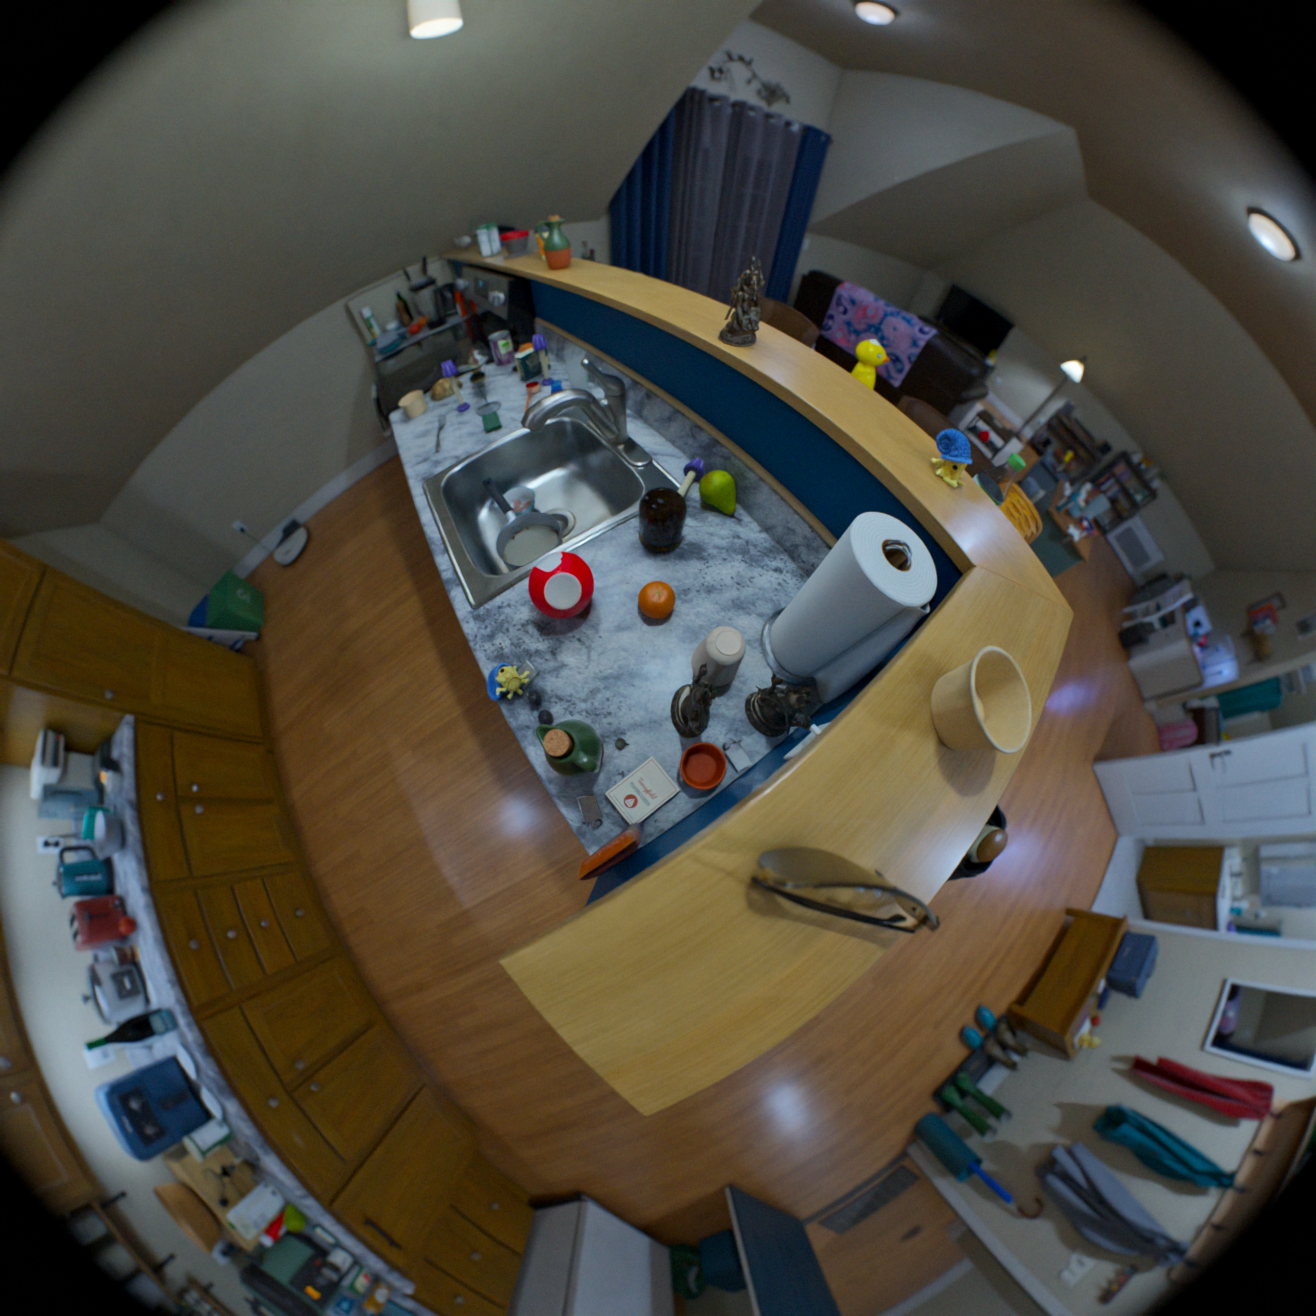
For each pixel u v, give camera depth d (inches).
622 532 25.63
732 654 18.74
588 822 19.29
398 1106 21.27
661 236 55.72
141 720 19.65
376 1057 25.88
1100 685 64.01
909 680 10.05
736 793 17.17
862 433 14.26
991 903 45.83
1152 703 58.58
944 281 91.67
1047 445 101.04
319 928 35.38
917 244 67.54
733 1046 6.40
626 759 20.65
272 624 59.73
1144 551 74.38
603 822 19.43
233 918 21.61
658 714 21.56
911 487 13.18
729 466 24.85
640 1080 5.93
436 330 42.07
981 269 65.92
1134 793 41.88
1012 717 8.16
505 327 35.44
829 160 37.54
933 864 8.14
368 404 60.08
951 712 8.67
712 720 21.56
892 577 12.01
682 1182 25.53
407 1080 26.34
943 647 10.51
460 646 59.94
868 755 9.25
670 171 37.53
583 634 22.98
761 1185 24.28
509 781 53.17
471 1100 31.22
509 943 44.34
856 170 36.04
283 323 28.56
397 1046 32.24
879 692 9.88
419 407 30.69
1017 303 66.03
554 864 49.40
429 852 48.20
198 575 49.84
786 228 60.95
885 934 7.48
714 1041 6.47
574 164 27.34
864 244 74.42
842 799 8.85
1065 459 75.76
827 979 7.09
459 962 42.14
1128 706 62.16
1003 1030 32.19
